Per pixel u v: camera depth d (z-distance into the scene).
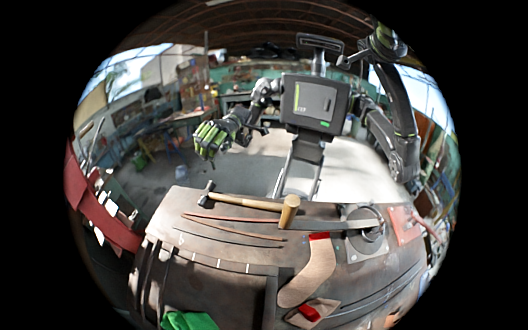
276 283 0.203
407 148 0.125
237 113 0.333
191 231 0.306
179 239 0.290
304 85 0.366
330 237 0.298
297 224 0.271
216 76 3.358
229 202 0.385
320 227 0.261
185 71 1.056
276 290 0.191
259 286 0.215
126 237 0.253
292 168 1.864
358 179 1.668
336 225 0.260
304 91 0.383
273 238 0.301
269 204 0.362
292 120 0.490
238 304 0.177
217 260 0.240
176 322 0.081
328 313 0.132
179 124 1.344
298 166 1.900
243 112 0.363
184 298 0.162
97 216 0.121
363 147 2.559
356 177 1.704
